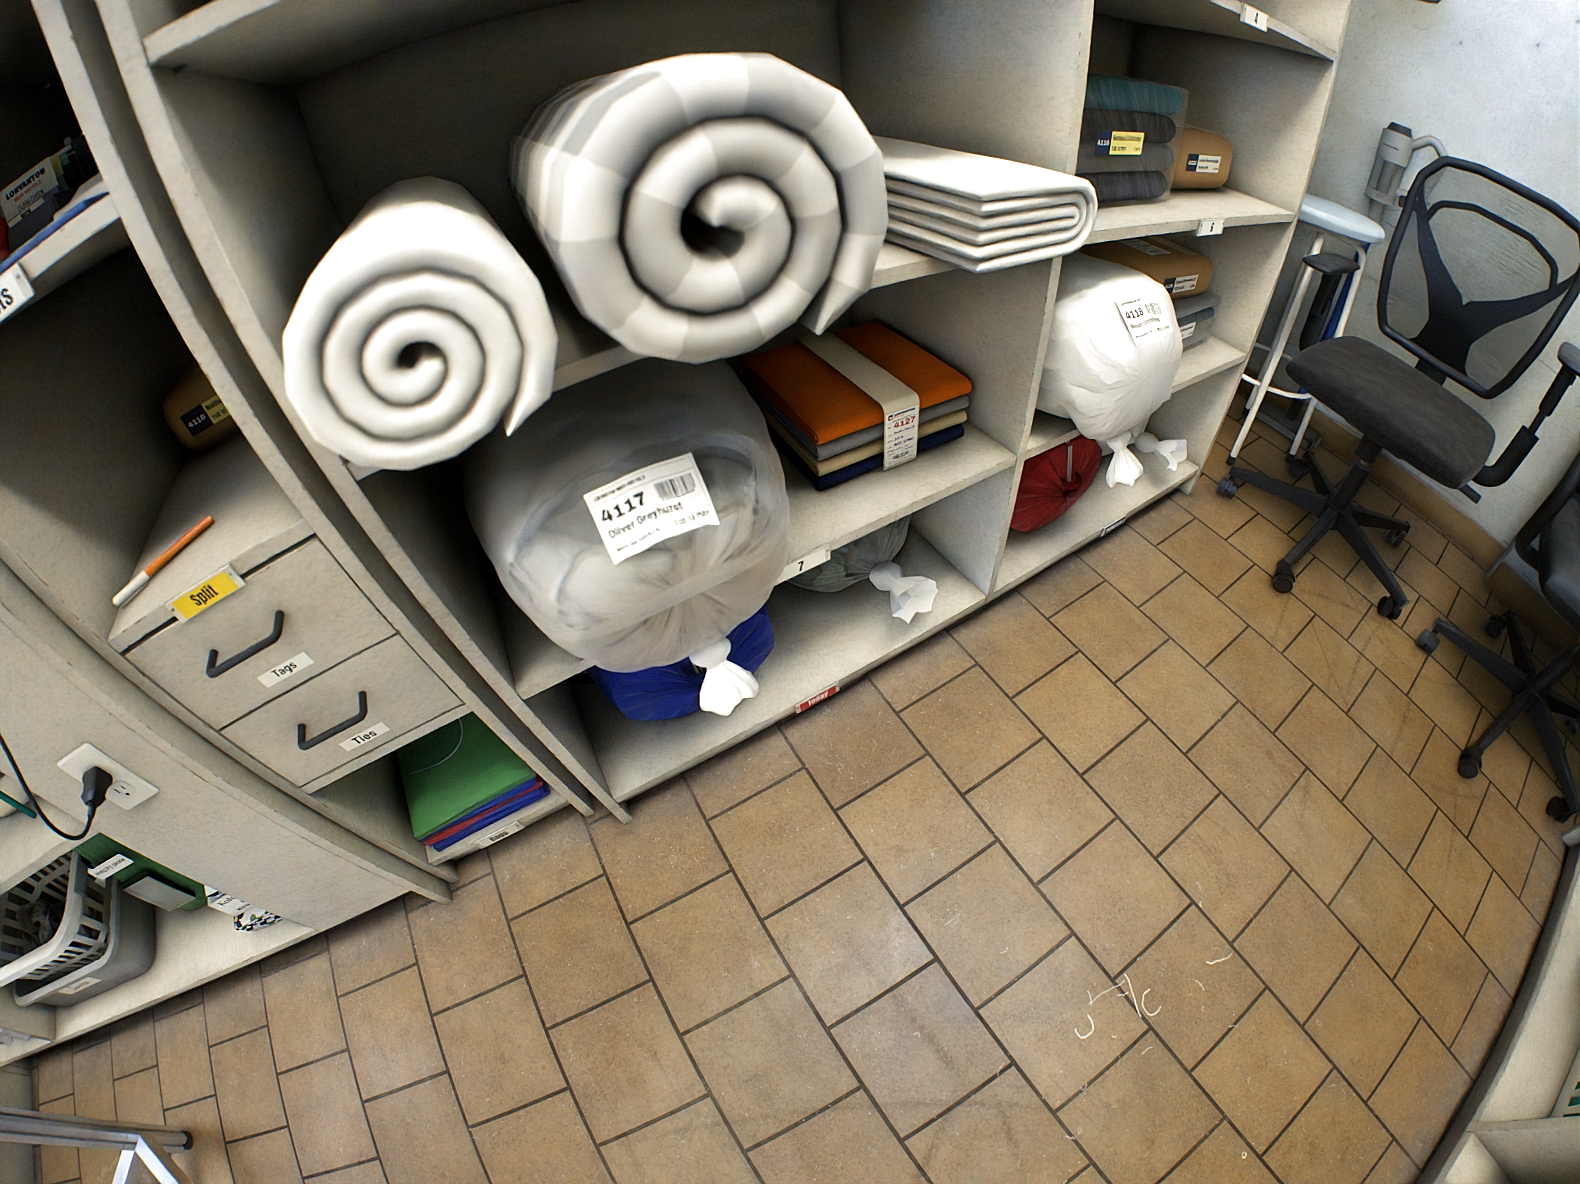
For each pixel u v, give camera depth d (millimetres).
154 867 594
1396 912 738
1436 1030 577
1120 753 1027
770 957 835
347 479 395
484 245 299
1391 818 856
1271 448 1637
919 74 657
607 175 296
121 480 414
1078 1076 678
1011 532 1281
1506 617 1043
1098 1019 731
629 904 893
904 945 838
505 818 894
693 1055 734
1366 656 1107
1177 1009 721
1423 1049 564
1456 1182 344
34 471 274
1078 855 910
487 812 864
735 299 395
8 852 319
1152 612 1237
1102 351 771
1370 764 937
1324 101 701
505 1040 731
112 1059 516
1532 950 595
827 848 952
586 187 295
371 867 709
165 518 468
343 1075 647
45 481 289
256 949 674
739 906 891
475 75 536
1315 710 1036
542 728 715
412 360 332
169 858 470
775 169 343
